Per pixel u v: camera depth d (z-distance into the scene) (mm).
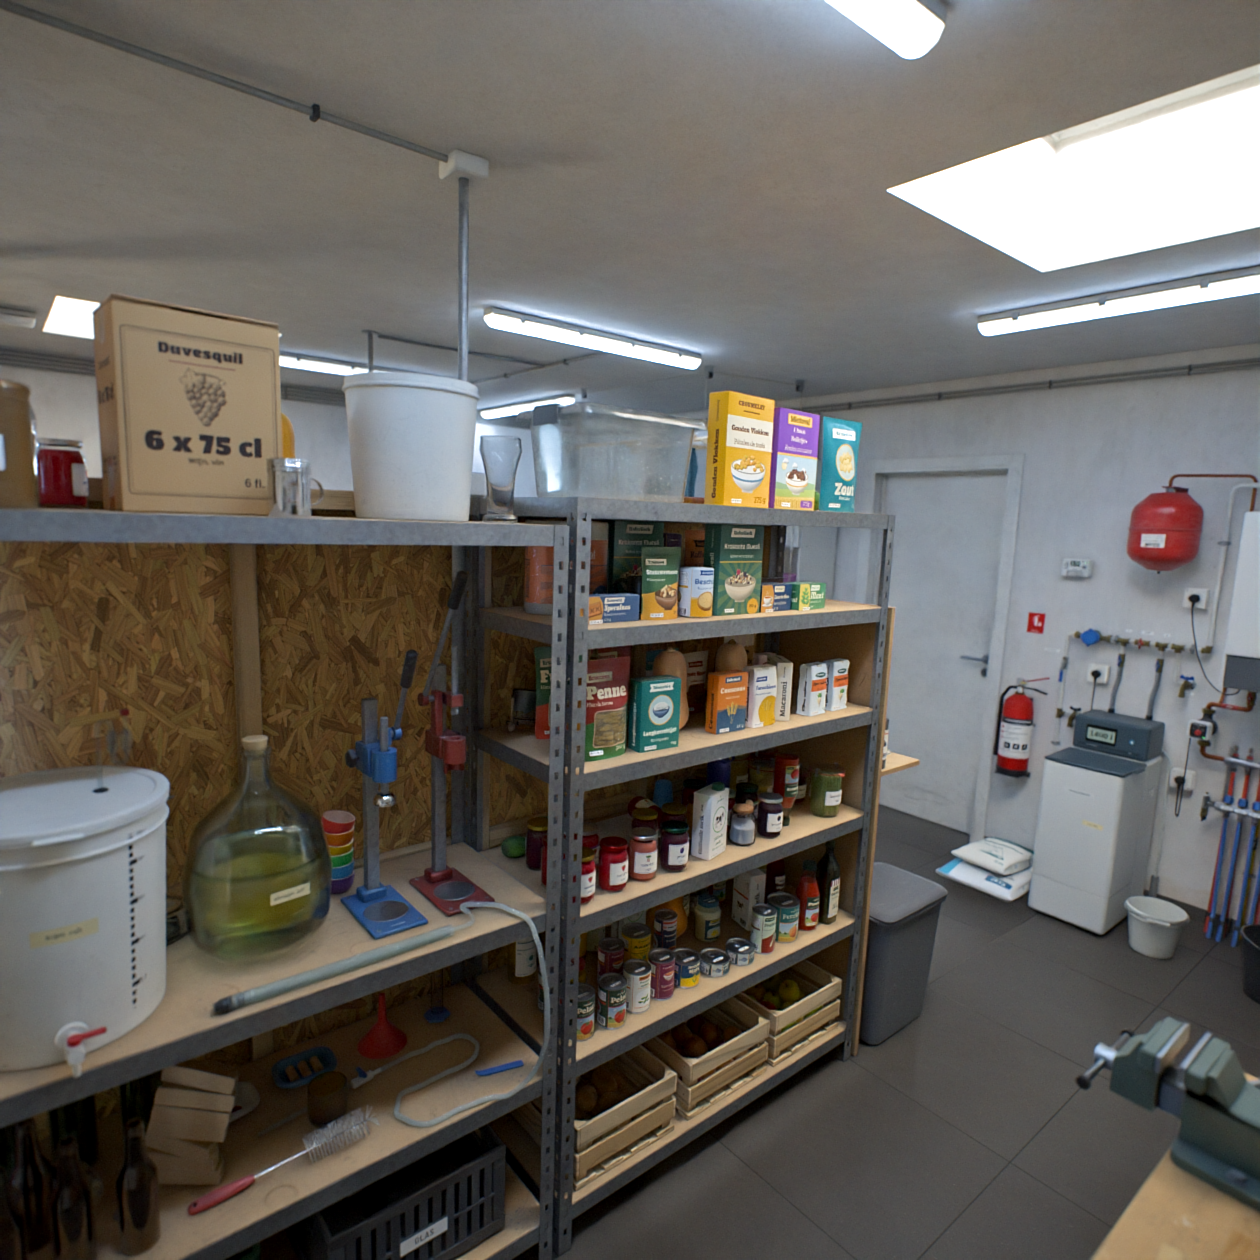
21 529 1051
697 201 2082
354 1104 1675
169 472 1259
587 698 1793
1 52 1503
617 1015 1949
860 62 1436
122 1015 1259
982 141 1709
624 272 2698
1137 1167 2213
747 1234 1960
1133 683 3794
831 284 2749
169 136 1821
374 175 1992
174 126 1772
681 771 2631
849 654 2537
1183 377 3556
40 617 1472
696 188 2001
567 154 1840
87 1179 1387
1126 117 2321
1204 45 1352
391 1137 1590
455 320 3447
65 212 2324
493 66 1491
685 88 1543
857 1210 2040
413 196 2115
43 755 1504
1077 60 1407
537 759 1816
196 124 1759
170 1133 1458
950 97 1541
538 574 1898
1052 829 3591
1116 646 3841
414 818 2024
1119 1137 2321
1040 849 3639
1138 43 1353
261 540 1244
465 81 1546
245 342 1309
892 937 2615
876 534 4885
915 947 2737
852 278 2675
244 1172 1494
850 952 2595
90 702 1541
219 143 1847
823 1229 1982
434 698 1721
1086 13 1280
